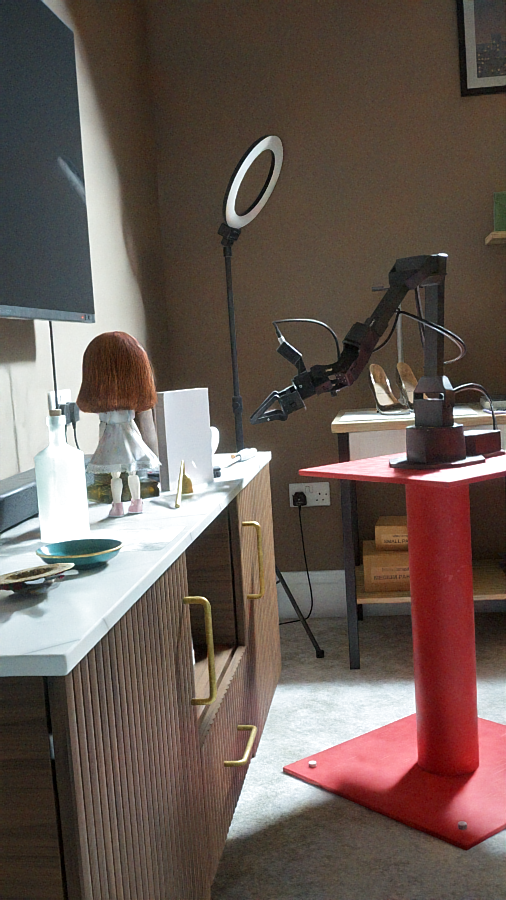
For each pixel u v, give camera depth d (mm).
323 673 2995
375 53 3388
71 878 913
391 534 3145
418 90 3384
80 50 2651
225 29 3442
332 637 3361
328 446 3563
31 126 1885
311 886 1805
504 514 3511
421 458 2142
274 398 1995
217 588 1990
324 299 3506
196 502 1734
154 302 3393
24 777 904
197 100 3482
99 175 2782
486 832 1935
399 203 3435
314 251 3491
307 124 3444
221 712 1674
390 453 2927
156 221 3486
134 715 1123
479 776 2188
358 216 3458
